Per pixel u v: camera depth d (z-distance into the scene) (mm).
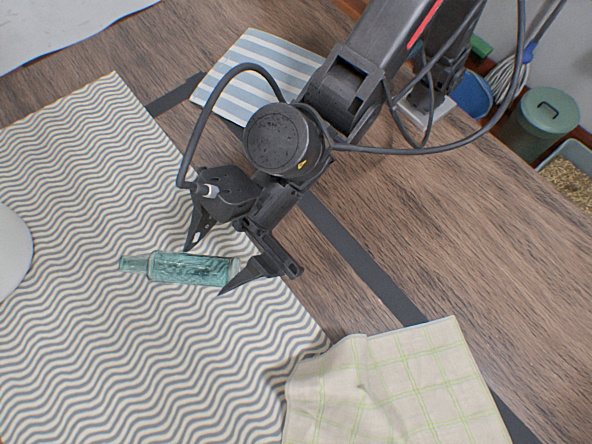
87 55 785
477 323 578
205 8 845
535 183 677
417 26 343
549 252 625
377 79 346
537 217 650
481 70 1786
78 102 735
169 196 656
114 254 613
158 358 551
